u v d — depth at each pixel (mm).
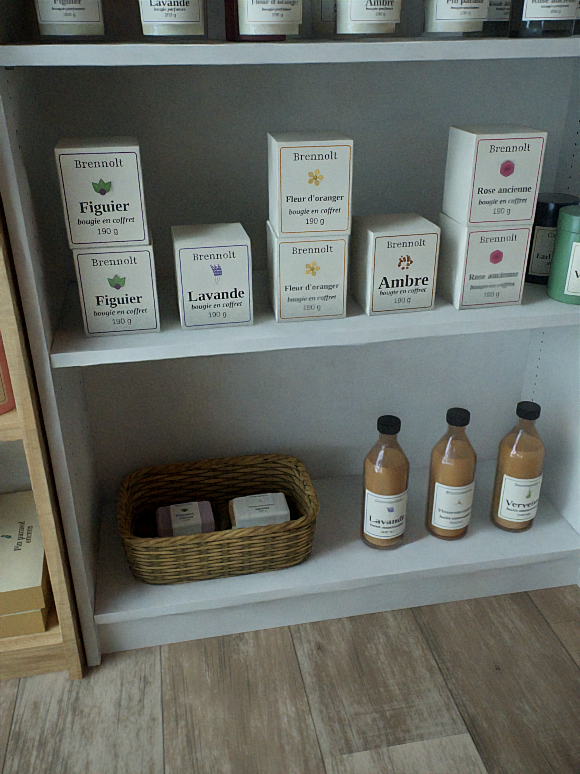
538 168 883
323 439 1275
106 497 1243
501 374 1286
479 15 790
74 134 981
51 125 971
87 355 840
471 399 1298
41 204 883
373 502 1094
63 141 824
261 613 1088
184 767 901
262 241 1096
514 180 885
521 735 939
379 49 754
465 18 785
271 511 1120
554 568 1164
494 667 1037
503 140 862
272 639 1085
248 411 1222
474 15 787
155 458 1228
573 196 1022
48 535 908
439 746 925
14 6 834
